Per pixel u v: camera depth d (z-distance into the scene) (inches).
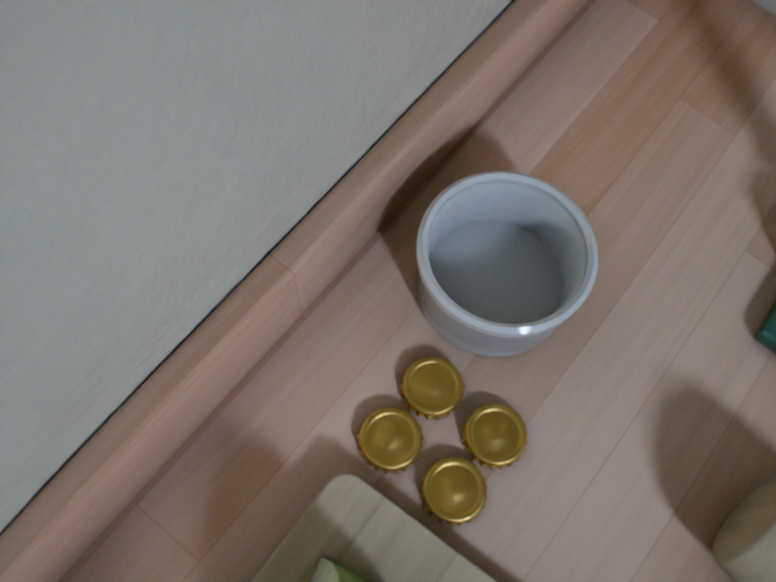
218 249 12.25
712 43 19.33
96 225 9.07
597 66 18.85
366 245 16.70
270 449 14.90
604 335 16.09
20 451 10.93
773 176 17.82
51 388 10.59
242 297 13.59
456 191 15.14
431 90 15.51
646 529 14.57
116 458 12.46
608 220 17.17
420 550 13.61
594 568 14.26
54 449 11.84
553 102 18.38
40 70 6.79
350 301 16.17
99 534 14.00
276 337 15.46
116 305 10.67
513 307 15.96
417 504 14.60
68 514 12.14
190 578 13.92
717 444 15.26
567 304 14.28
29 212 7.90
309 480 14.70
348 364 15.63
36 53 6.62
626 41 19.21
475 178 15.22
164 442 13.84
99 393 11.95
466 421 15.17
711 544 14.48
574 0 18.32
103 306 10.39
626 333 16.13
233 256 12.91
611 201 17.37
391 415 14.98
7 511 11.73
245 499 14.52
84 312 10.07
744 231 17.20
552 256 16.44
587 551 14.37
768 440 15.33
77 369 10.88
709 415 15.49
